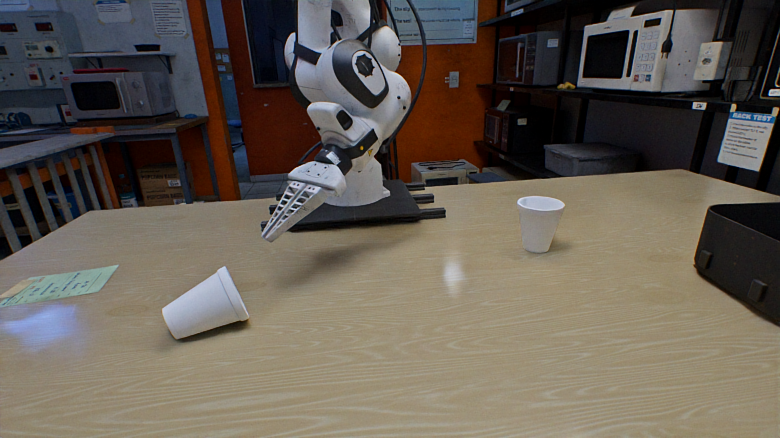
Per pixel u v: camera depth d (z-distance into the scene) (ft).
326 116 1.950
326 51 2.003
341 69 1.942
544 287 1.974
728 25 4.113
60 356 1.607
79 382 1.463
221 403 1.345
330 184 1.902
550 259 2.256
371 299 1.926
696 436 1.164
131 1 8.740
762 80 4.354
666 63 4.582
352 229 2.794
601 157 6.550
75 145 6.192
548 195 3.364
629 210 2.955
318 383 1.416
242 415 1.294
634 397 1.307
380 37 2.629
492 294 1.930
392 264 2.267
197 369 1.506
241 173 15.989
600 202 3.148
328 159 2.006
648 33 4.632
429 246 2.480
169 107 9.107
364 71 1.988
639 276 2.042
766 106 3.385
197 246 2.608
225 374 1.476
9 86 8.474
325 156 2.011
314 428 1.237
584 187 3.545
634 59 4.896
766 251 1.627
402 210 2.878
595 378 1.392
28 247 2.694
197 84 9.505
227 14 12.628
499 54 8.727
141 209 3.399
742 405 1.261
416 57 10.007
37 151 5.547
